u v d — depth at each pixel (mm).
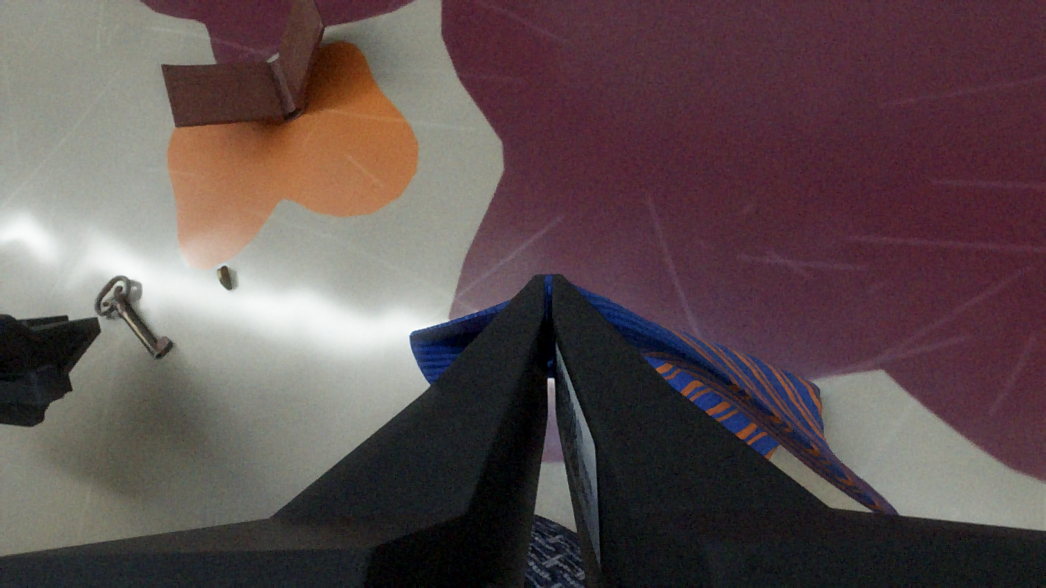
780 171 364
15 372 373
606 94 416
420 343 170
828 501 310
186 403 454
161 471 443
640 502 61
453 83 460
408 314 416
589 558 88
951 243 325
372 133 471
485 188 425
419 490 64
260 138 507
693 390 342
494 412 75
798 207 355
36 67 634
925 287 323
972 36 352
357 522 55
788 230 353
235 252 481
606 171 400
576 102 422
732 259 359
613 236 386
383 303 425
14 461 490
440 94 461
